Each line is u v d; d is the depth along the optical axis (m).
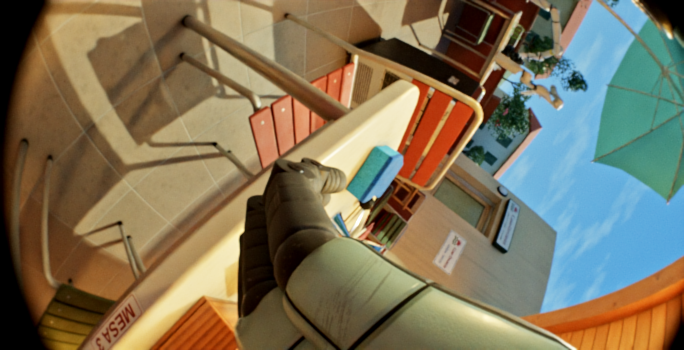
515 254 2.950
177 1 0.416
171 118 0.658
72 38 0.189
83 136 0.360
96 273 0.538
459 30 2.672
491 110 3.152
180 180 0.848
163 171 0.740
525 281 2.701
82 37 0.219
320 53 1.124
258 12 0.683
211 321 0.127
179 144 0.752
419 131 0.752
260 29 0.746
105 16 0.249
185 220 0.995
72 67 0.233
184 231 1.024
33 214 0.204
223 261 0.138
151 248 0.845
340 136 0.195
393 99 0.238
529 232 3.215
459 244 2.939
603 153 1.267
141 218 0.725
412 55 1.305
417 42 2.005
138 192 0.663
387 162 0.262
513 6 1.960
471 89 1.196
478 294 2.553
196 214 1.051
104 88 0.368
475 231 3.096
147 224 0.770
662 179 0.494
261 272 0.050
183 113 0.694
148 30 0.399
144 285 0.099
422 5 1.584
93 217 0.484
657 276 0.397
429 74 1.192
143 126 0.566
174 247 0.175
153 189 0.730
